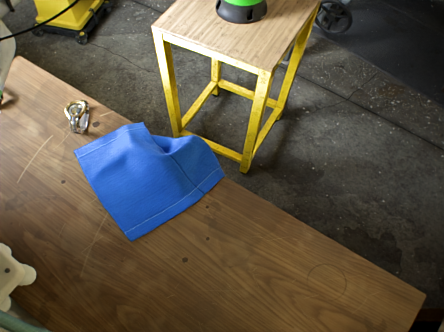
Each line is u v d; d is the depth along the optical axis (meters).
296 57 1.330
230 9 0.973
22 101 0.796
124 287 0.614
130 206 0.678
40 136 0.753
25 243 0.646
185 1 1.051
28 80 0.825
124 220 0.666
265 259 0.639
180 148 0.692
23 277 0.372
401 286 0.616
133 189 0.695
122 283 0.617
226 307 0.601
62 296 0.604
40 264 0.629
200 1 1.051
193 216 0.675
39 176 0.710
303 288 0.616
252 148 1.387
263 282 0.620
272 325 0.587
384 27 2.126
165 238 0.655
